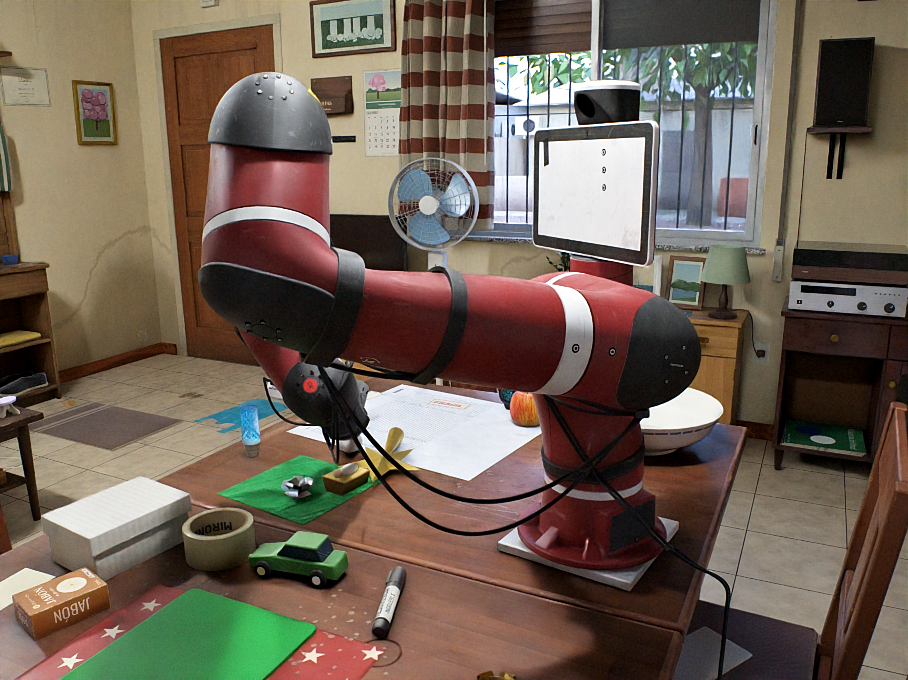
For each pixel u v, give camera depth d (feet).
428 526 3.632
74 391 14.201
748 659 4.143
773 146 10.492
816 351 9.616
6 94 13.121
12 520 8.987
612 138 2.854
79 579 2.962
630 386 2.365
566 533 3.261
